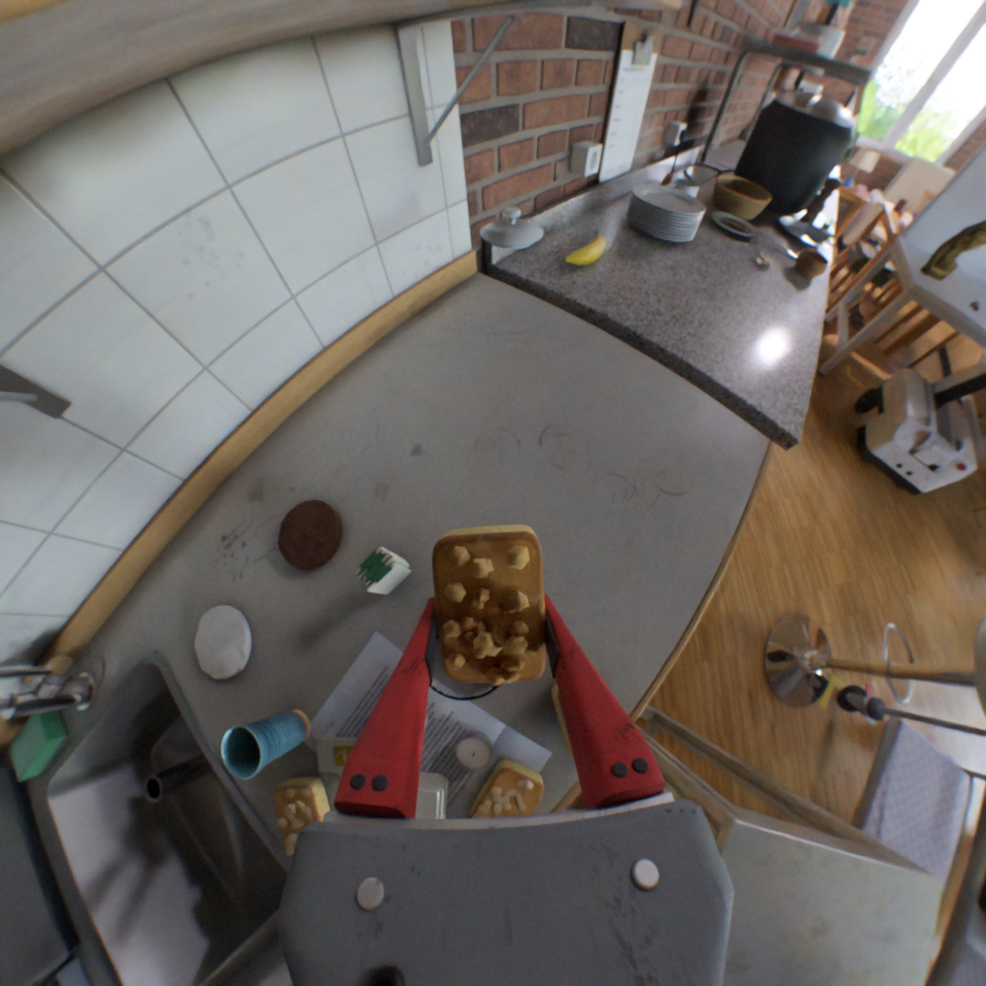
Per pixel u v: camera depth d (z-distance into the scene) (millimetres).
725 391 447
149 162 157
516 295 543
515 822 63
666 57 488
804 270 579
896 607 984
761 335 495
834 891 159
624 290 545
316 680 307
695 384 483
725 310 524
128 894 205
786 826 217
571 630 322
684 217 555
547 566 351
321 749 270
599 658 307
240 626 322
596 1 128
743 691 953
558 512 376
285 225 284
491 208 510
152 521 342
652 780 64
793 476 1301
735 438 405
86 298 177
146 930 188
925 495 1190
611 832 50
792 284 576
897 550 1091
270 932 202
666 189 615
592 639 316
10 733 240
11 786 203
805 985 124
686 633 309
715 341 486
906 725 606
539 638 141
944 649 866
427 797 227
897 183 1761
